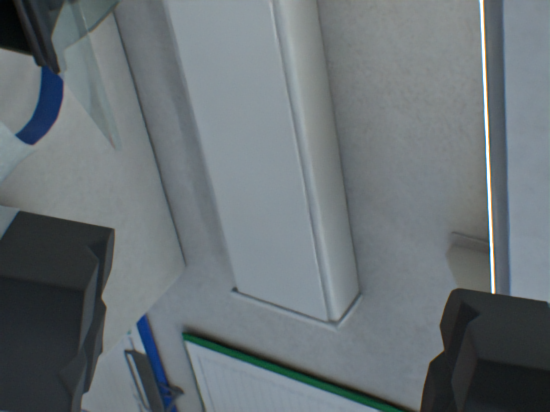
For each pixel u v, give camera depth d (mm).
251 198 788
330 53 714
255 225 805
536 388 97
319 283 807
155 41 803
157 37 799
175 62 806
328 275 801
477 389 97
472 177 714
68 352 96
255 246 822
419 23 659
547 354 99
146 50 815
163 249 931
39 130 714
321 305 823
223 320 995
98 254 104
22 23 397
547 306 108
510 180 424
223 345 1023
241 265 848
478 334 100
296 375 971
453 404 106
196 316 1017
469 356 99
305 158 733
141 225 896
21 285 94
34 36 400
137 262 904
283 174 751
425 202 753
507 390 97
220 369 1033
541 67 383
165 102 842
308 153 729
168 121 855
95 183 833
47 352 96
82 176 818
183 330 1047
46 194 789
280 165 747
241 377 1021
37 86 755
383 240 803
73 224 106
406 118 714
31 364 97
